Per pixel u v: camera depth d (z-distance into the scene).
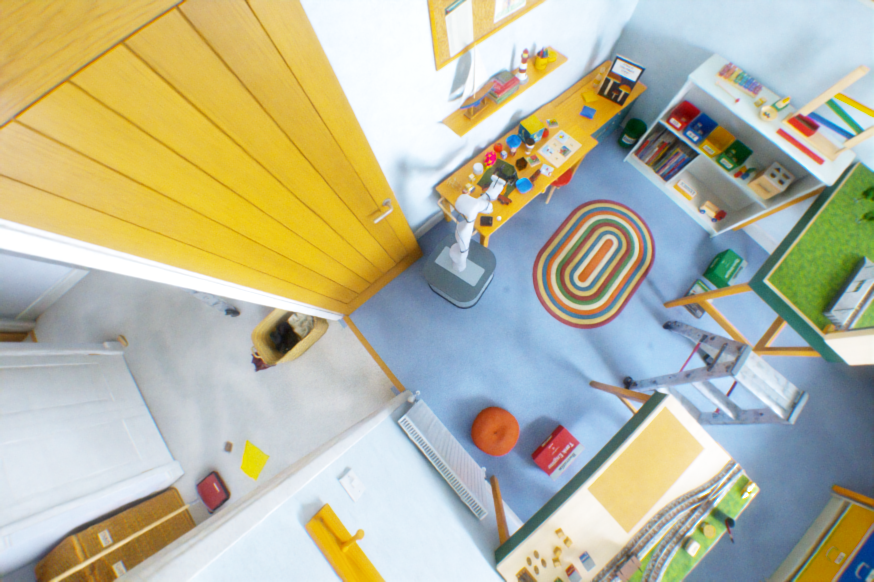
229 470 1.994
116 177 0.550
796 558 1.614
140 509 1.713
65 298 2.411
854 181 1.341
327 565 0.551
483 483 1.580
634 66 1.664
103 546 1.447
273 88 0.634
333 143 0.883
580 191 2.331
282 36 0.562
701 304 1.762
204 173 0.676
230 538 0.430
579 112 1.947
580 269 2.179
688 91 1.824
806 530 1.683
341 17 0.728
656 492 1.093
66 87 0.410
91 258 0.649
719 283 2.038
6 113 0.385
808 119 1.388
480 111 1.369
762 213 1.730
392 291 2.231
